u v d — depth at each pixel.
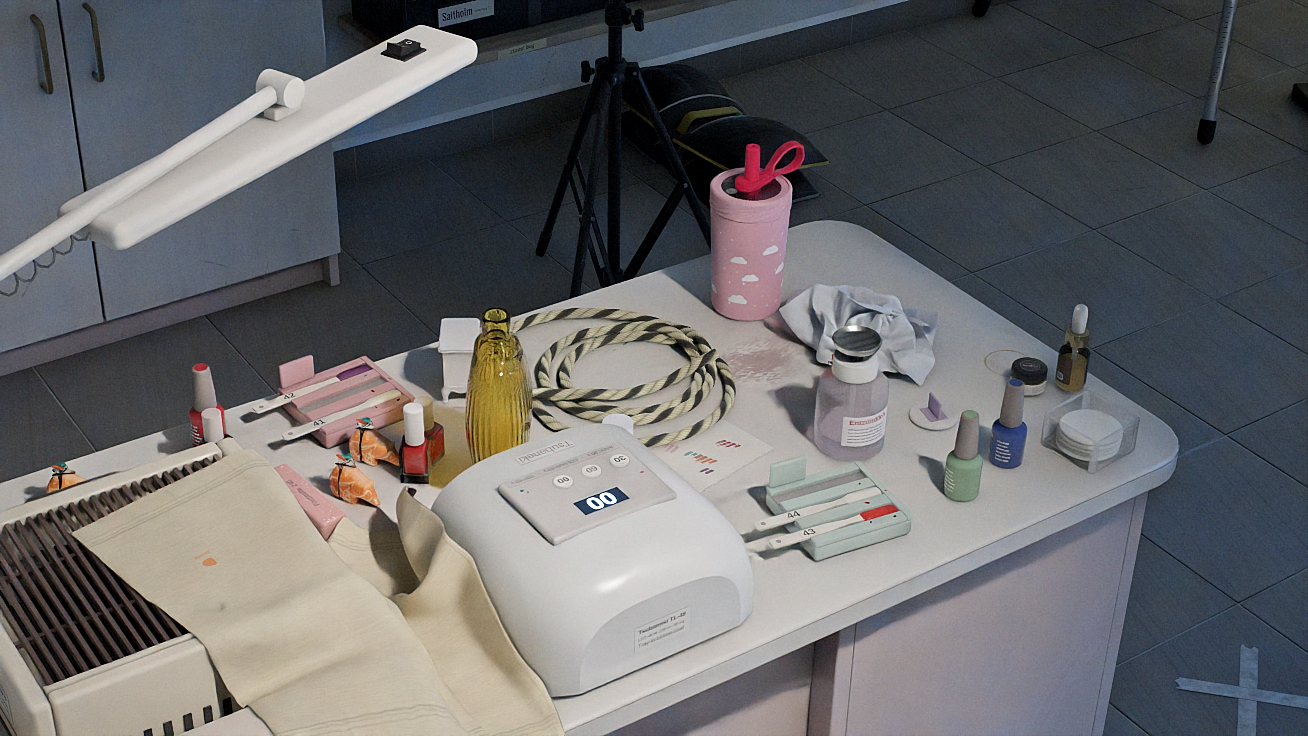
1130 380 3.283
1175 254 3.640
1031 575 1.783
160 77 3.095
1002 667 1.826
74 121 3.058
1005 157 3.955
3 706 1.418
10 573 1.461
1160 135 4.053
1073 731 1.954
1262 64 4.362
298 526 1.508
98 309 3.223
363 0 3.546
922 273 2.039
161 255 3.244
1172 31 4.504
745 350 1.910
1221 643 2.729
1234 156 3.980
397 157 3.861
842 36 4.379
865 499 1.677
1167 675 2.673
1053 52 4.391
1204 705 2.624
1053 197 3.817
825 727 1.723
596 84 3.264
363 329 3.374
